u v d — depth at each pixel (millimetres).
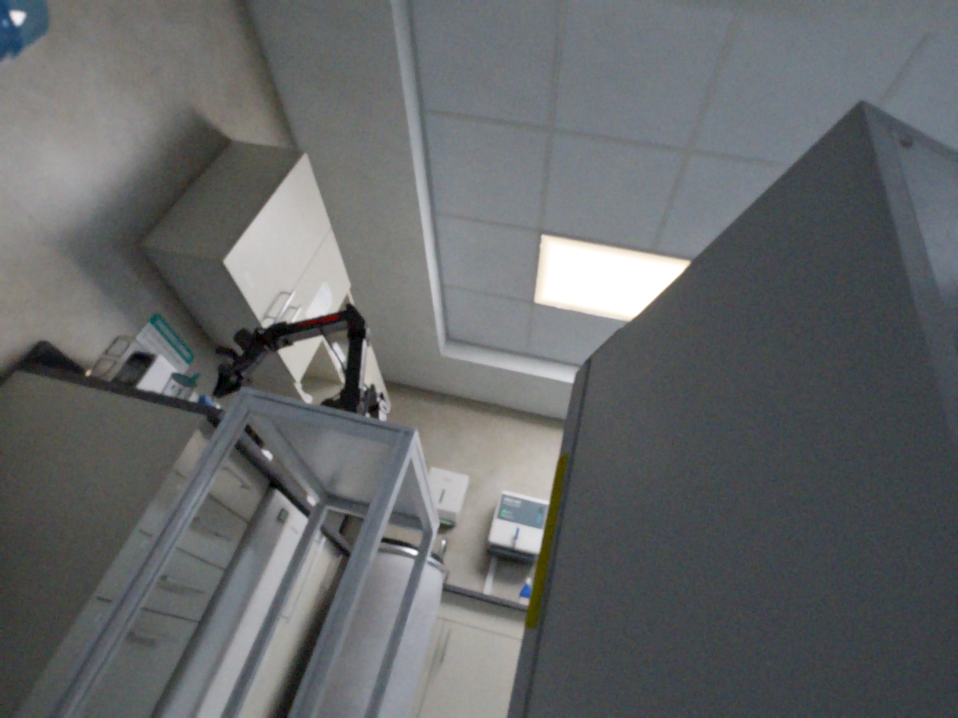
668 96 2031
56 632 1068
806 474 280
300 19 1974
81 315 1581
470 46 2055
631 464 472
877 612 217
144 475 1257
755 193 2284
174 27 1688
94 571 1134
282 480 1765
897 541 221
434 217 2869
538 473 3886
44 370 1422
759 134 2067
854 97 1876
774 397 327
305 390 2910
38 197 1388
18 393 1381
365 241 2947
